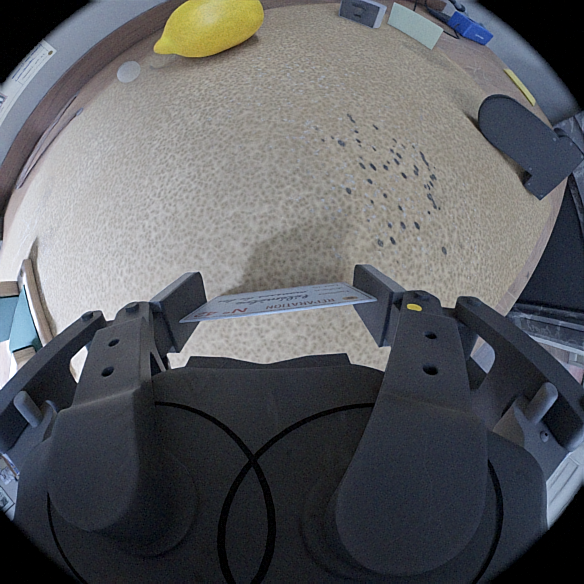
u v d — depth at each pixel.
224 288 0.118
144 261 0.118
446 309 0.055
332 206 0.113
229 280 0.118
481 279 0.114
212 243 0.116
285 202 0.113
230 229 0.115
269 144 0.110
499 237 0.110
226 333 0.120
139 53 0.097
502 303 0.119
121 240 0.116
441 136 0.105
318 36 0.095
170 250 0.117
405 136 0.106
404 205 0.112
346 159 0.110
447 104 0.099
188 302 0.082
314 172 0.111
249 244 0.116
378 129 0.107
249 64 0.101
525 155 0.073
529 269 0.115
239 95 0.106
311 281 0.117
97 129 0.107
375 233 0.114
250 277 0.117
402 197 0.111
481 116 0.083
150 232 0.116
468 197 0.109
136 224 0.115
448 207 0.111
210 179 0.112
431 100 0.100
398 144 0.107
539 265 0.494
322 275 0.117
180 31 0.052
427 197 0.111
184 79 0.103
